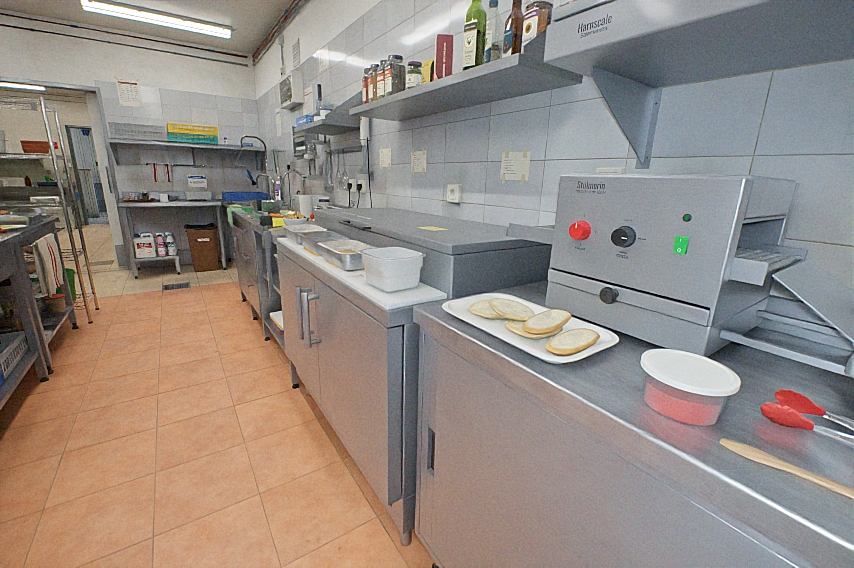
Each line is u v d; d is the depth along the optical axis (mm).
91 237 6727
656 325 689
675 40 656
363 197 2579
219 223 4574
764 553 401
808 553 353
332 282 1240
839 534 338
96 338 2697
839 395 575
